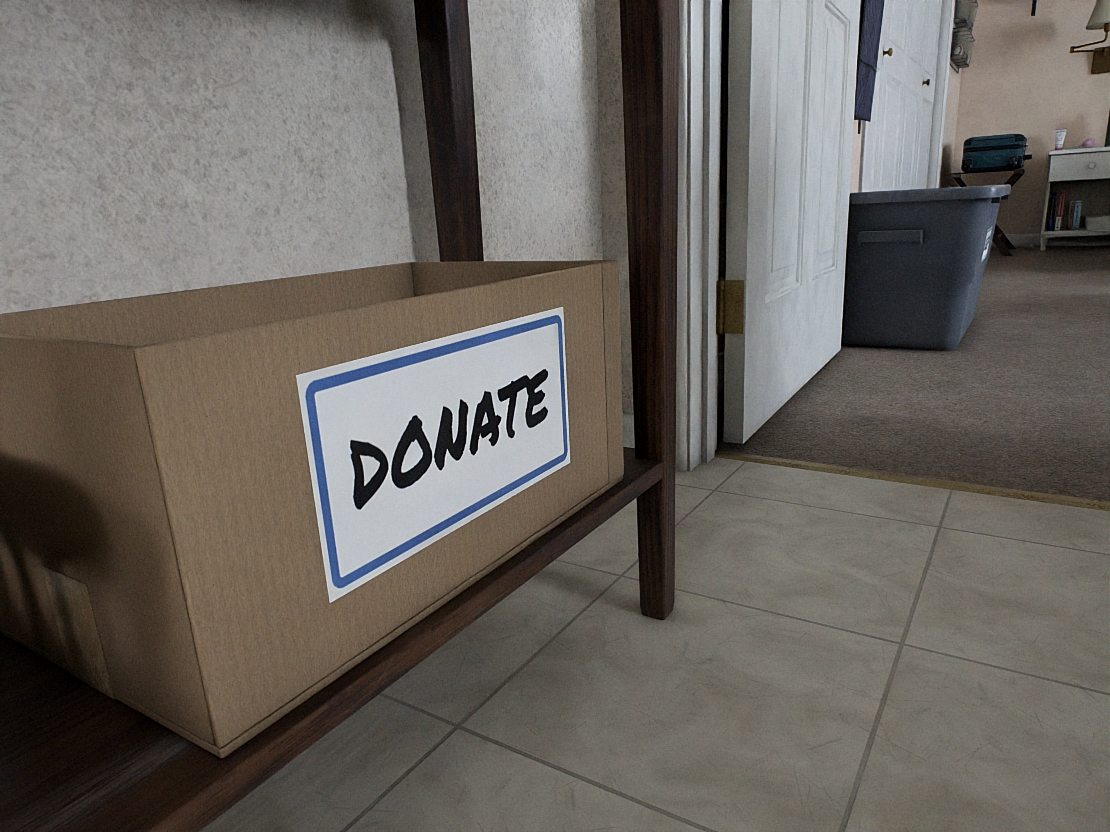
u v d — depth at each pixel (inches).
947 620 29.96
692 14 40.89
